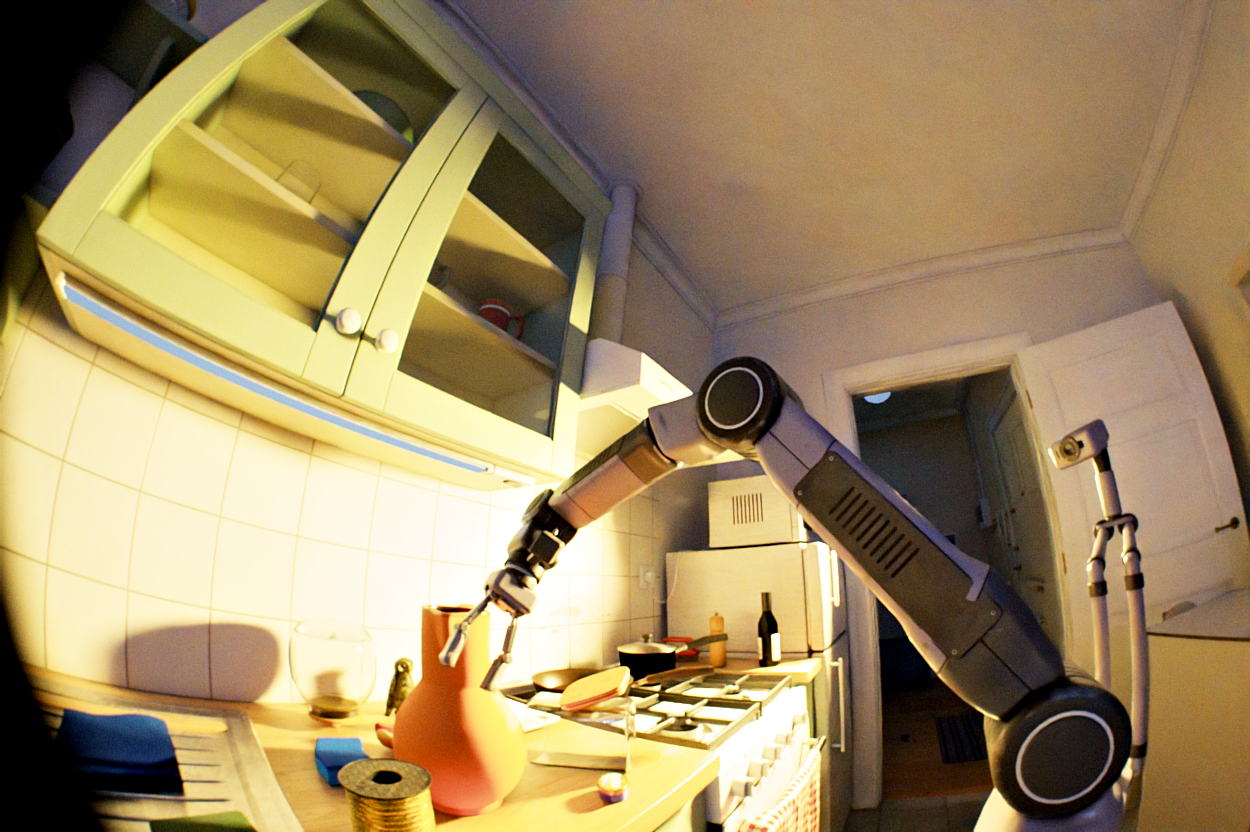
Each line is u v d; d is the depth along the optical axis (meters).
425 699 0.314
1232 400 1.020
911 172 1.533
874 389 2.102
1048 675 0.179
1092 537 1.321
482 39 0.899
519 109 0.753
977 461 3.516
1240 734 0.264
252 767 0.177
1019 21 0.811
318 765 0.244
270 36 0.223
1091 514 1.348
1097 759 0.133
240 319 0.277
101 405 0.172
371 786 0.171
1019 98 1.098
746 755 0.619
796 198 1.711
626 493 0.429
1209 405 1.046
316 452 0.550
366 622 0.565
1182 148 0.917
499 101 0.706
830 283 2.259
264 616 0.387
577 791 0.382
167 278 0.183
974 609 0.216
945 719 2.229
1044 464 1.589
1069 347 1.558
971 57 0.994
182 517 0.292
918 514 0.266
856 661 1.644
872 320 2.181
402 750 0.270
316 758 0.248
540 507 0.447
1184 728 0.428
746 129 1.381
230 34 0.161
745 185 1.643
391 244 0.488
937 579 0.237
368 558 0.608
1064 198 1.513
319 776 0.235
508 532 0.959
